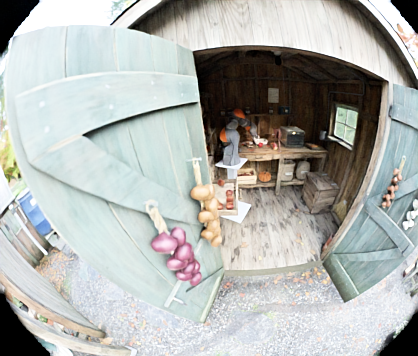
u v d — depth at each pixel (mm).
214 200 571
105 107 197
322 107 1965
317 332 551
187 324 894
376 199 593
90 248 190
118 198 249
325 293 900
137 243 314
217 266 1059
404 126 300
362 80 820
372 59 295
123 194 261
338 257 946
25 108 59
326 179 1860
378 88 649
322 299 856
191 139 543
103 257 215
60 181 144
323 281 1028
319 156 2030
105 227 231
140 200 307
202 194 501
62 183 148
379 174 572
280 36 401
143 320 877
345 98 1313
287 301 980
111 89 198
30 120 73
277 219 2013
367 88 845
